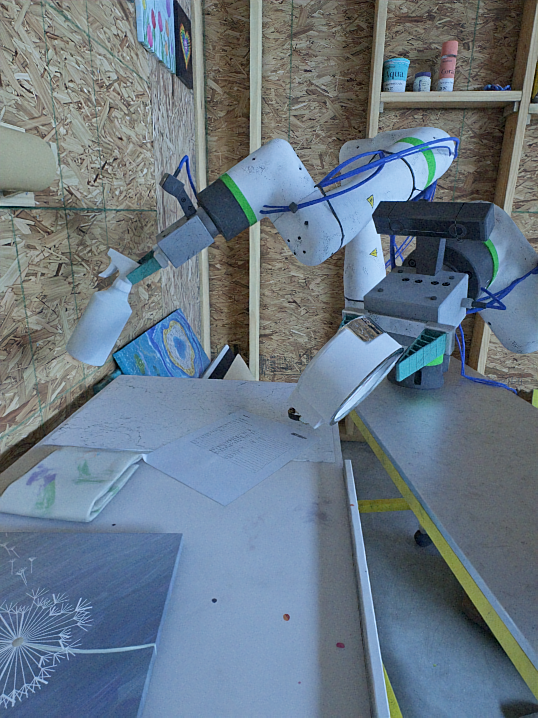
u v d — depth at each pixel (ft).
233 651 1.512
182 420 3.168
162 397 3.556
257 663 1.473
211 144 7.408
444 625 4.568
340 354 1.270
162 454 2.723
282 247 7.791
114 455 2.572
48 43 3.102
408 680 4.023
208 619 1.629
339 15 6.705
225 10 6.827
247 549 1.971
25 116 2.890
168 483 2.443
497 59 6.677
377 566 5.323
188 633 1.574
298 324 8.171
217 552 1.951
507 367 8.034
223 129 7.323
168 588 1.689
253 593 1.744
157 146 5.325
